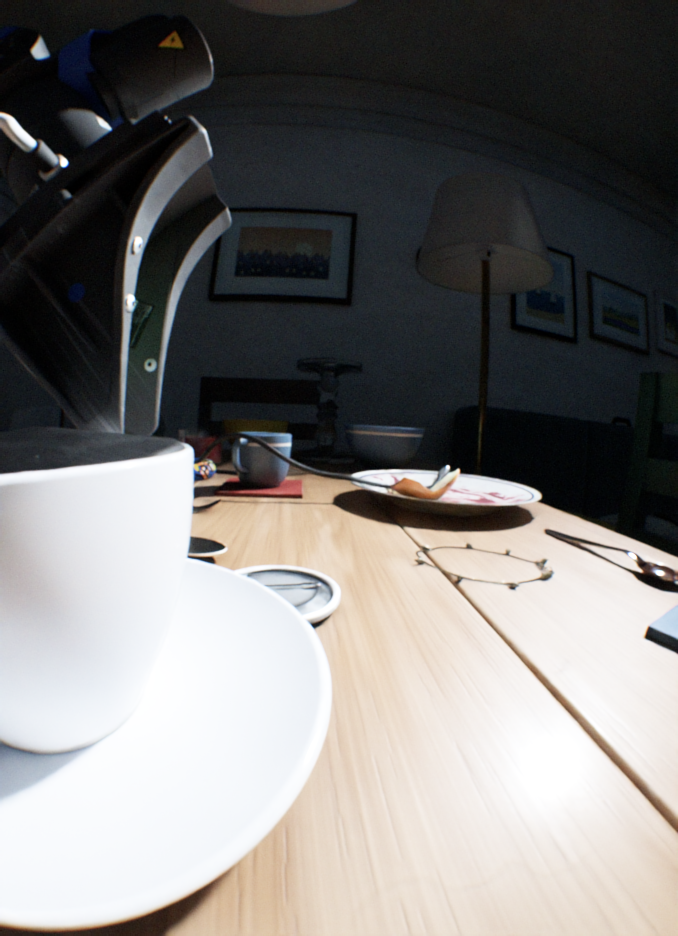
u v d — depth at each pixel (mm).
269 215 1397
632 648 121
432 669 120
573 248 1618
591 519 1176
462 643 136
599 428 1561
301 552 231
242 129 1293
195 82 117
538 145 1456
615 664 113
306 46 955
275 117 1285
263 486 403
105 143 83
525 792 65
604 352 1734
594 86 905
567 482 1553
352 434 619
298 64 1079
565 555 240
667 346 1783
